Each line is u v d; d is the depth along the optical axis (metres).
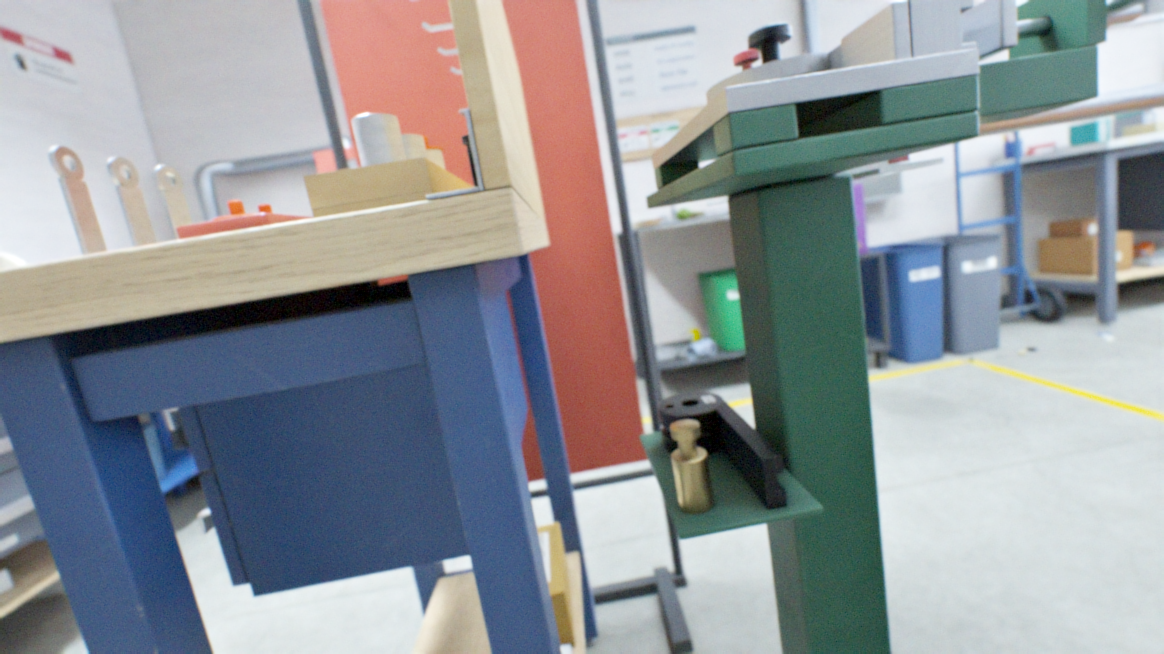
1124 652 0.877
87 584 0.378
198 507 2.151
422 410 0.507
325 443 0.505
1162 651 0.868
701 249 2.918
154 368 0.367
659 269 2.917
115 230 2.325
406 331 0.376
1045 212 3.034
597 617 1.158
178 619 0.414
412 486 0.518
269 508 0.510
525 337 0.970
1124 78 2.949
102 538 0.374
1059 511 1.254
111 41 2.486
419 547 0.528
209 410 0.492
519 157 0.466
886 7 0.325
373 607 1.322
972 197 2.988
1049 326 2.657
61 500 0.368
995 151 2.958
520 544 0.398
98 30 2.422
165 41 2.567
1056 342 2.409
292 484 0.508
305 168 2.702
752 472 0.457
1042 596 1.017
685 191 0.403
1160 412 1.633
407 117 1.023
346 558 0.524
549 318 1.103
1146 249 2.763
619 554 1.371
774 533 0.564
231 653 1.239
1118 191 2.897
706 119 0.322
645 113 2.786
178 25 2.561
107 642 0.386
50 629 1.461
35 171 2.009
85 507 0.370
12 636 1.457
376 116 0.355
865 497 0.497
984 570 1.108
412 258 0.322
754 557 1.271
